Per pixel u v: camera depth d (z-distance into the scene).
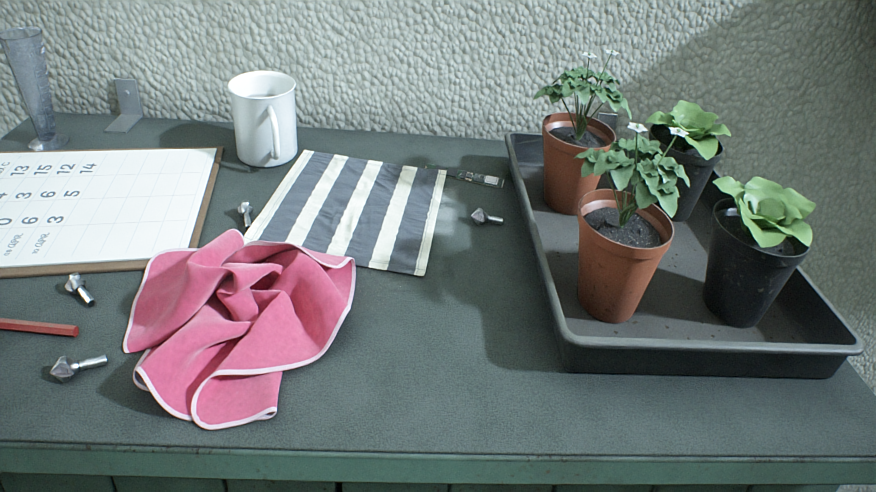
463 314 0.514
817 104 0.819
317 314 0.470
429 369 0.458
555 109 0.802
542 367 0.471
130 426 0.389
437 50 0.754
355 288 0.528
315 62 0.752
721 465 0.421
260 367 0.427
